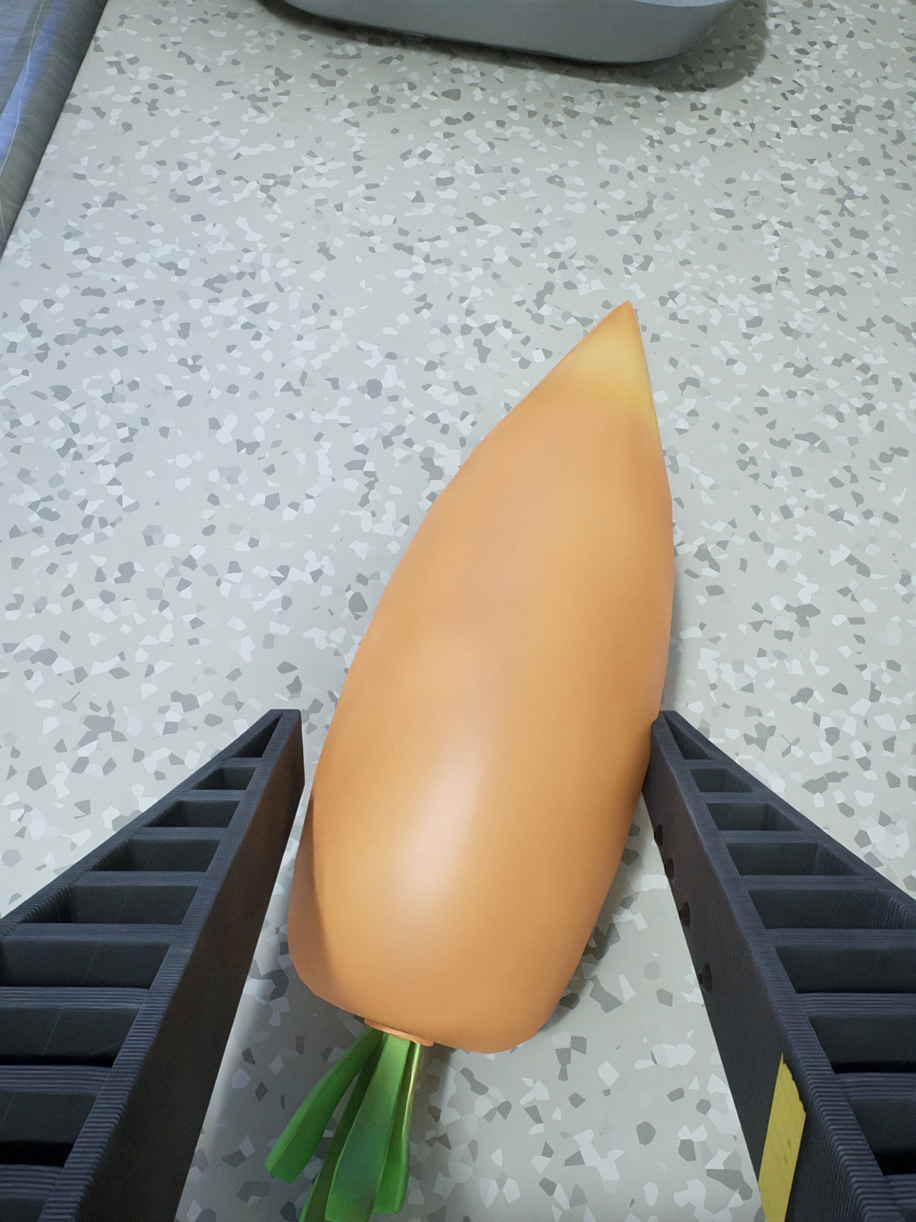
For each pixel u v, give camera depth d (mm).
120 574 160
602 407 136
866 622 169
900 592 172
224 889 90
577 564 120
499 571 119
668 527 135
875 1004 74
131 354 179
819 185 215
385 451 175
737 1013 83
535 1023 113
